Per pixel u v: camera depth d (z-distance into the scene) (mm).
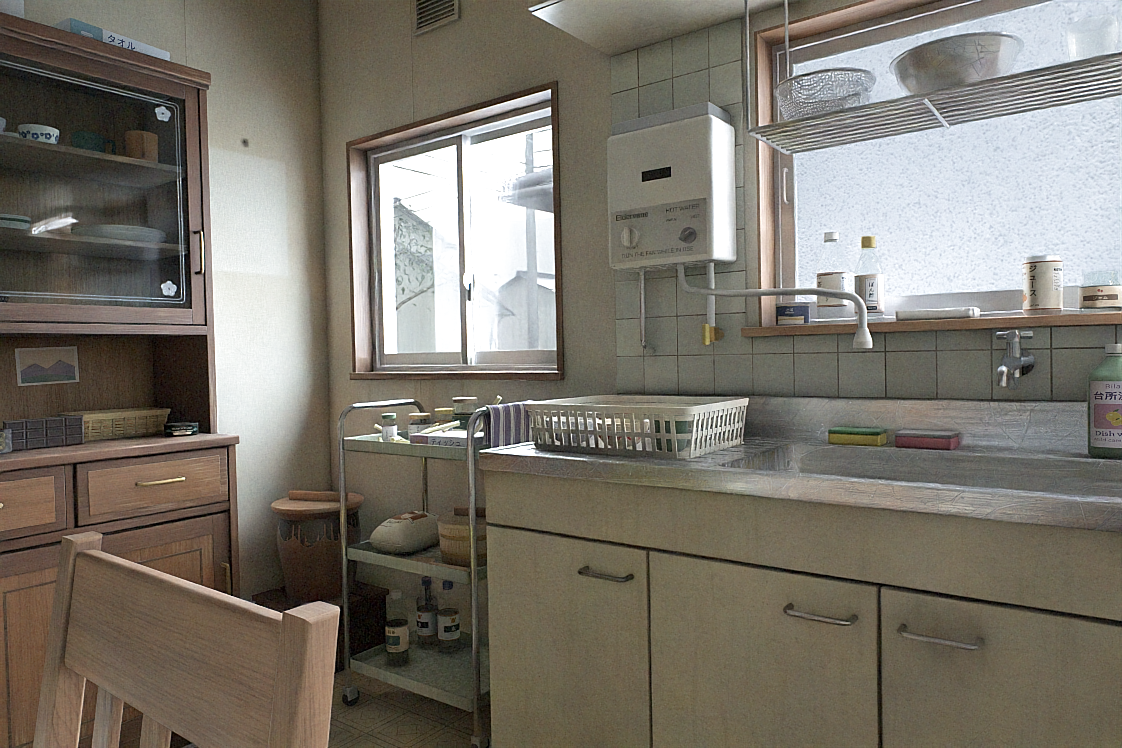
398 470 2589
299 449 2707
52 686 683
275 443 2631
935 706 1095
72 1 2129
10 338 1999
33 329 1762
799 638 1213
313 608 489
